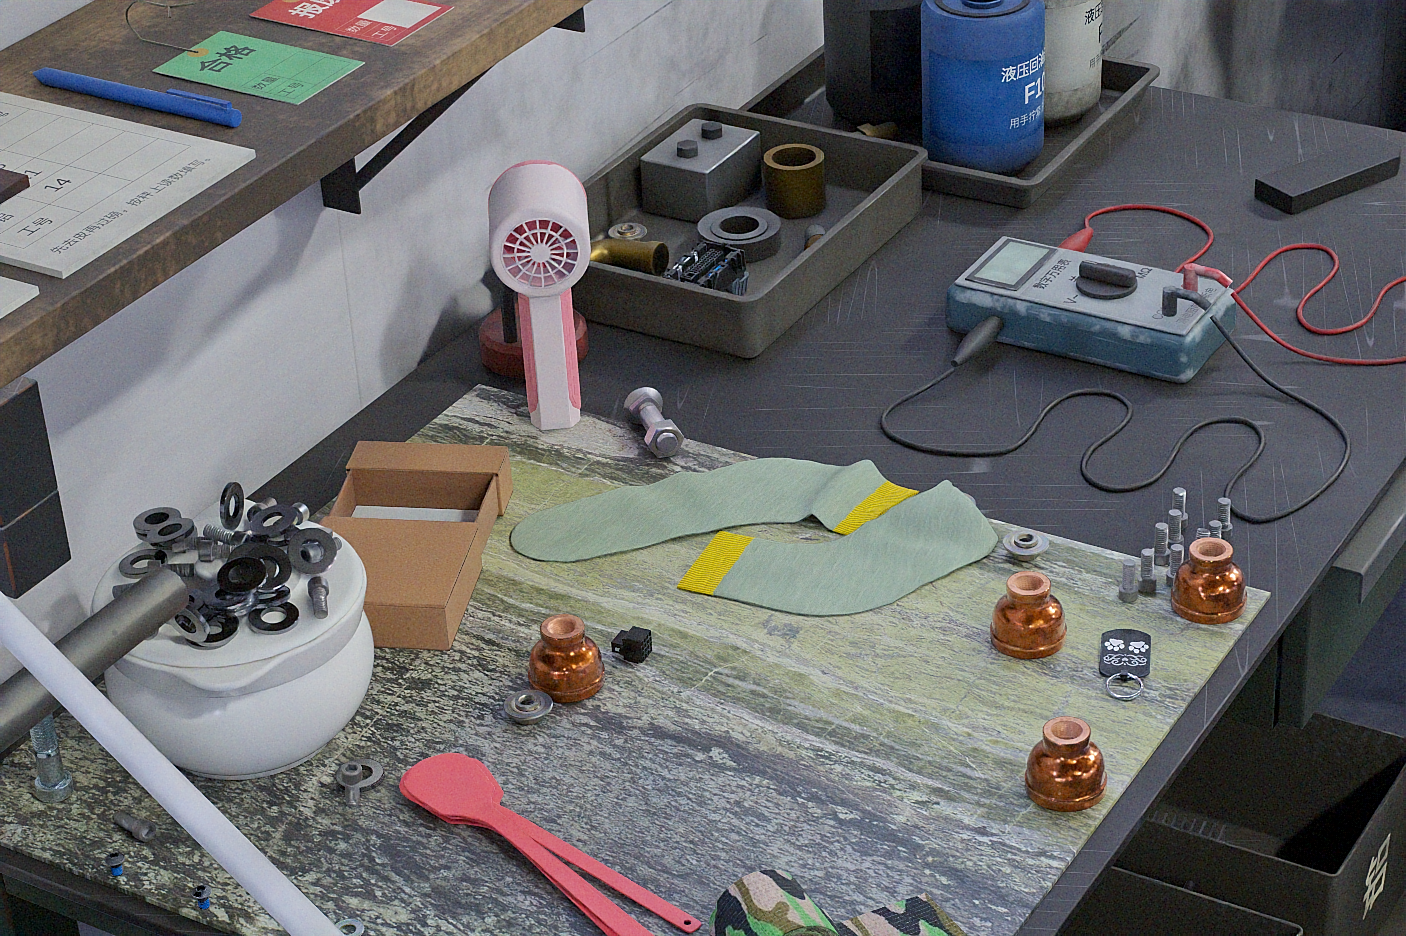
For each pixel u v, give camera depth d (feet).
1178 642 5.668
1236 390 6.490
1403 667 10.034
